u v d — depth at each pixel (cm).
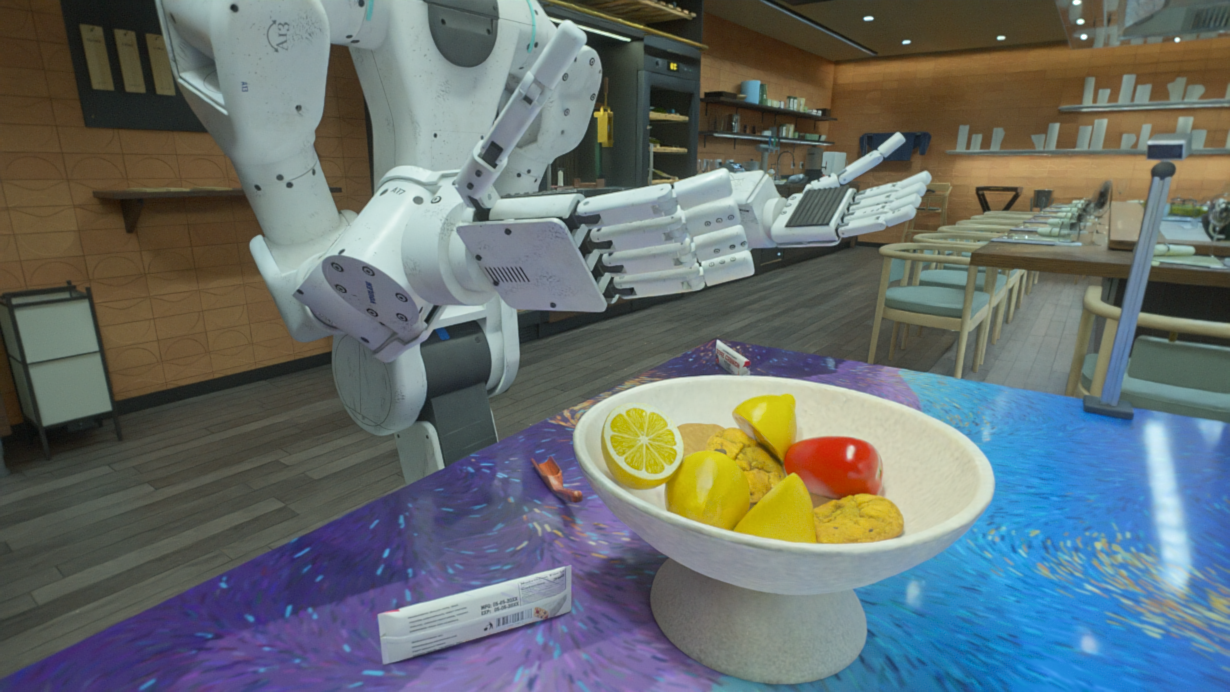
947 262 297.9
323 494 216.0
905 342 391.5
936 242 365.0
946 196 819.4
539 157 99.3
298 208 72.0
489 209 39.7
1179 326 174.7
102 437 259.5
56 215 253.3
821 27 651.6
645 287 40.2
